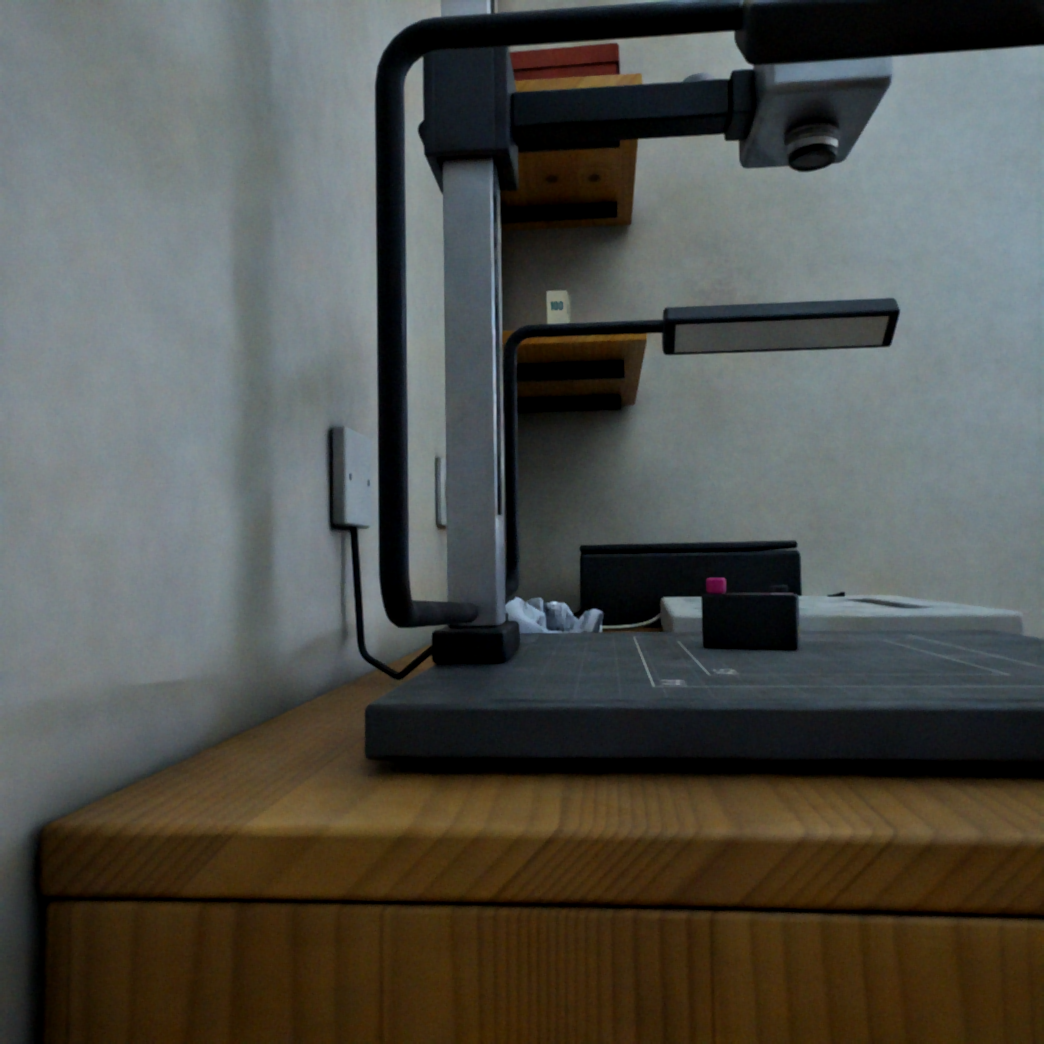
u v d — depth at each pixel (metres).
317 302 0.669
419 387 1.038
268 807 0.343
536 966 0.308
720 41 1.844
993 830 0.302
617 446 1.822
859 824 0.310
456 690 0.432
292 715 0.554
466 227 0.582
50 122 0.348
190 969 0.318
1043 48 1.787
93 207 0.376
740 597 0.611
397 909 0.313
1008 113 1.787
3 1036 0.313
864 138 1.809
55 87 0.352
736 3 0.353
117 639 0.387
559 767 0.402
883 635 0.706
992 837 0.298
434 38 0.364
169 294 0.440
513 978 0.308
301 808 0.340
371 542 0.810
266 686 0.554
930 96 1.801
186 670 0.450
